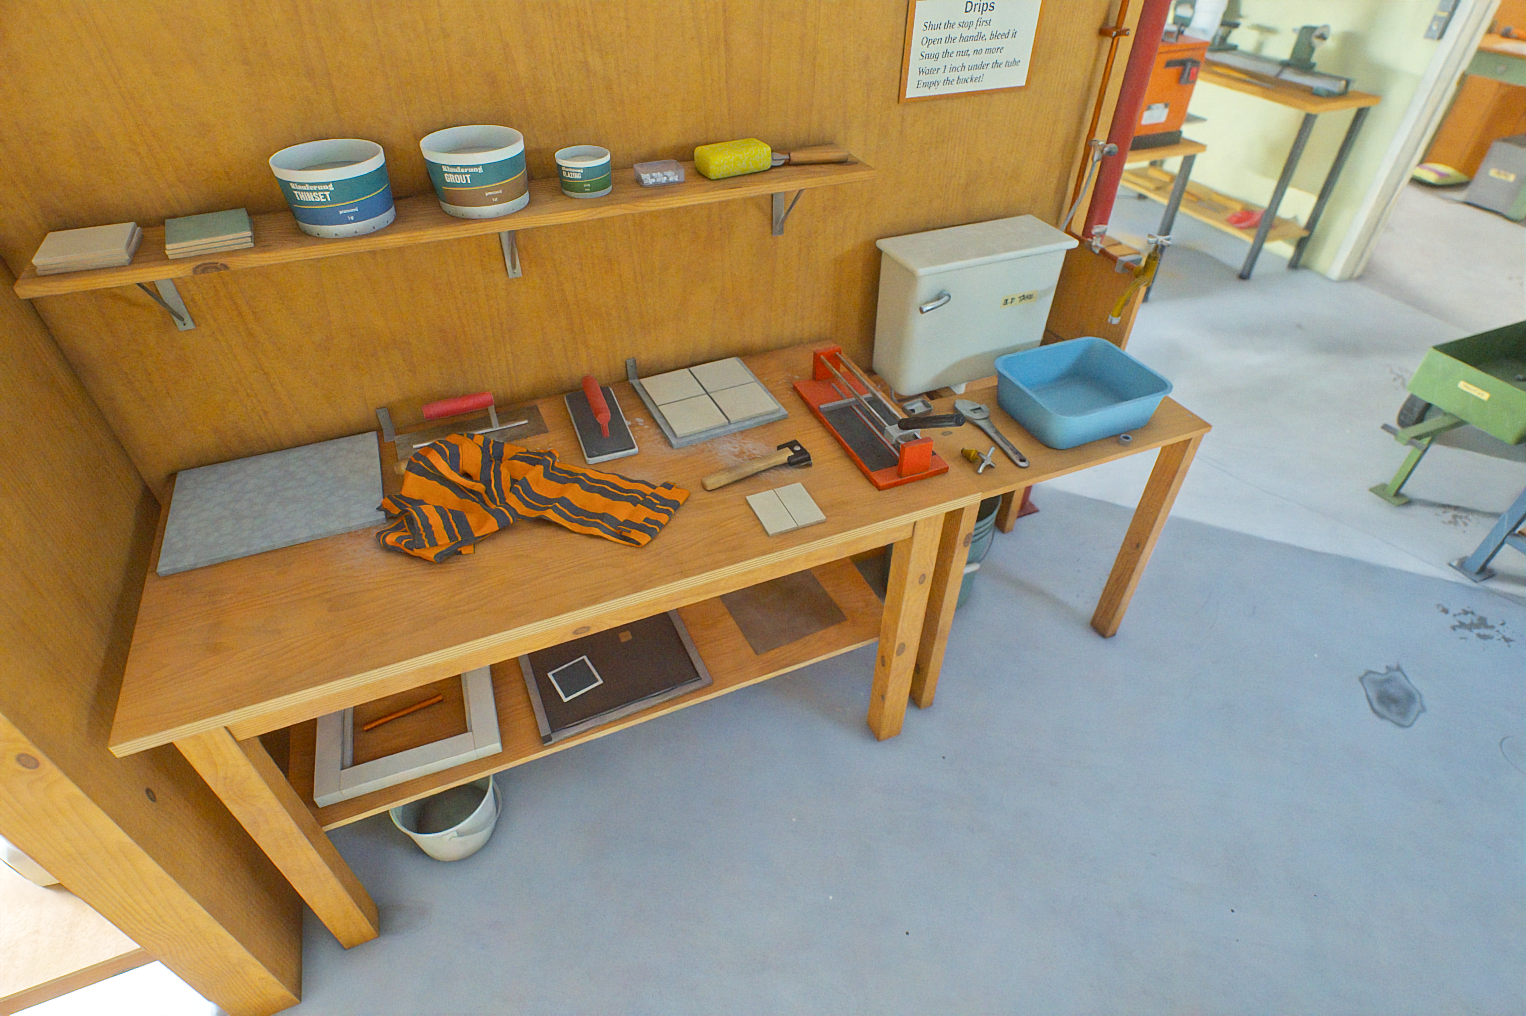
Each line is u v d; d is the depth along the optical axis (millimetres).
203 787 1363
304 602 1232
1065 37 1661
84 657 1115
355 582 1265
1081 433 1668
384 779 1491
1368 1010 1532
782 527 1364
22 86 1082
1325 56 3822
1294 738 1991
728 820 1812
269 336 1395
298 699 1113
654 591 1268
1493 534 2358
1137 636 2238
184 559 1284
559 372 1660
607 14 1306
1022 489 2453
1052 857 1754
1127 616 2295
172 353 1351
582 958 1588
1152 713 2043
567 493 1411
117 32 1088
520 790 1863
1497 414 2452
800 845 1769
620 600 1250
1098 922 1650
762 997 1538
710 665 1734
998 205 1852
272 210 1284
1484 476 2814
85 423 1298
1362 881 1720
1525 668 2166
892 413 1513
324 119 1239
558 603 1235
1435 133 5282
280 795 1287
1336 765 1934
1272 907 1677
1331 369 3367
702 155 1404
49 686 1020
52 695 1021
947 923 1646
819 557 1454
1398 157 3645
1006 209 1868
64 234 1148
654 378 1698
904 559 1583
